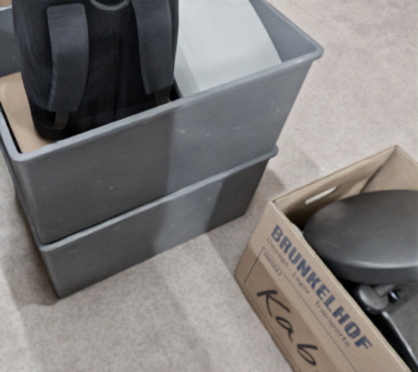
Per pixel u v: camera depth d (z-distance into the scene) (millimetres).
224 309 1092
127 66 768
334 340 813
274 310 987
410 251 713
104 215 906
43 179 729
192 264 1169
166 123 766
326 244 812
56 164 715
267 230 904
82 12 647
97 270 1083
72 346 1043
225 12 890
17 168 796
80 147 711
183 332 1059
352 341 765
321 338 850
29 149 857
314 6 1921
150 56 712
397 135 1441
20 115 917
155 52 709
